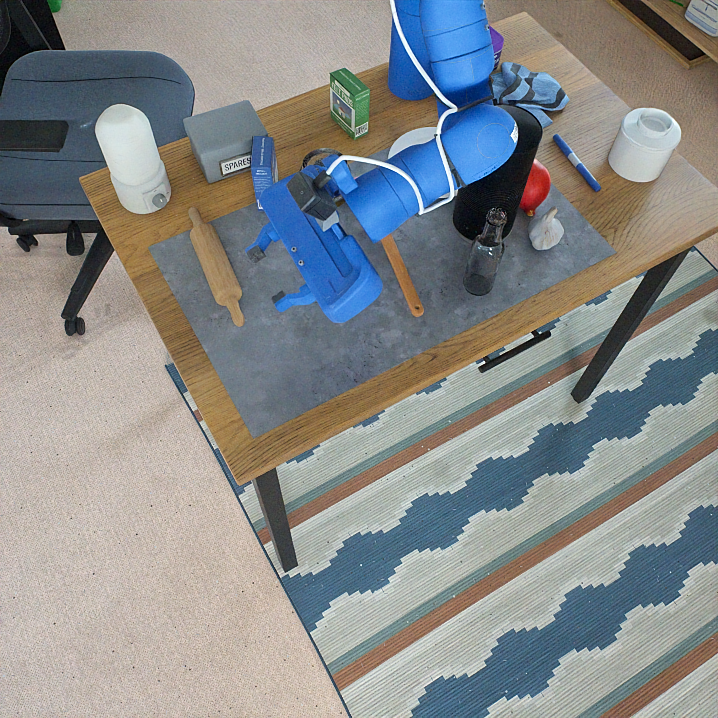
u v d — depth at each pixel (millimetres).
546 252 1132
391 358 1029
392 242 1117
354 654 1525
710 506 1709
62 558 1611
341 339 1042
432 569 1618
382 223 802
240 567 1613
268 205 852
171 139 1652
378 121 1269
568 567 1629
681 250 1164
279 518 1256
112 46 2479
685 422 1819
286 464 1733
